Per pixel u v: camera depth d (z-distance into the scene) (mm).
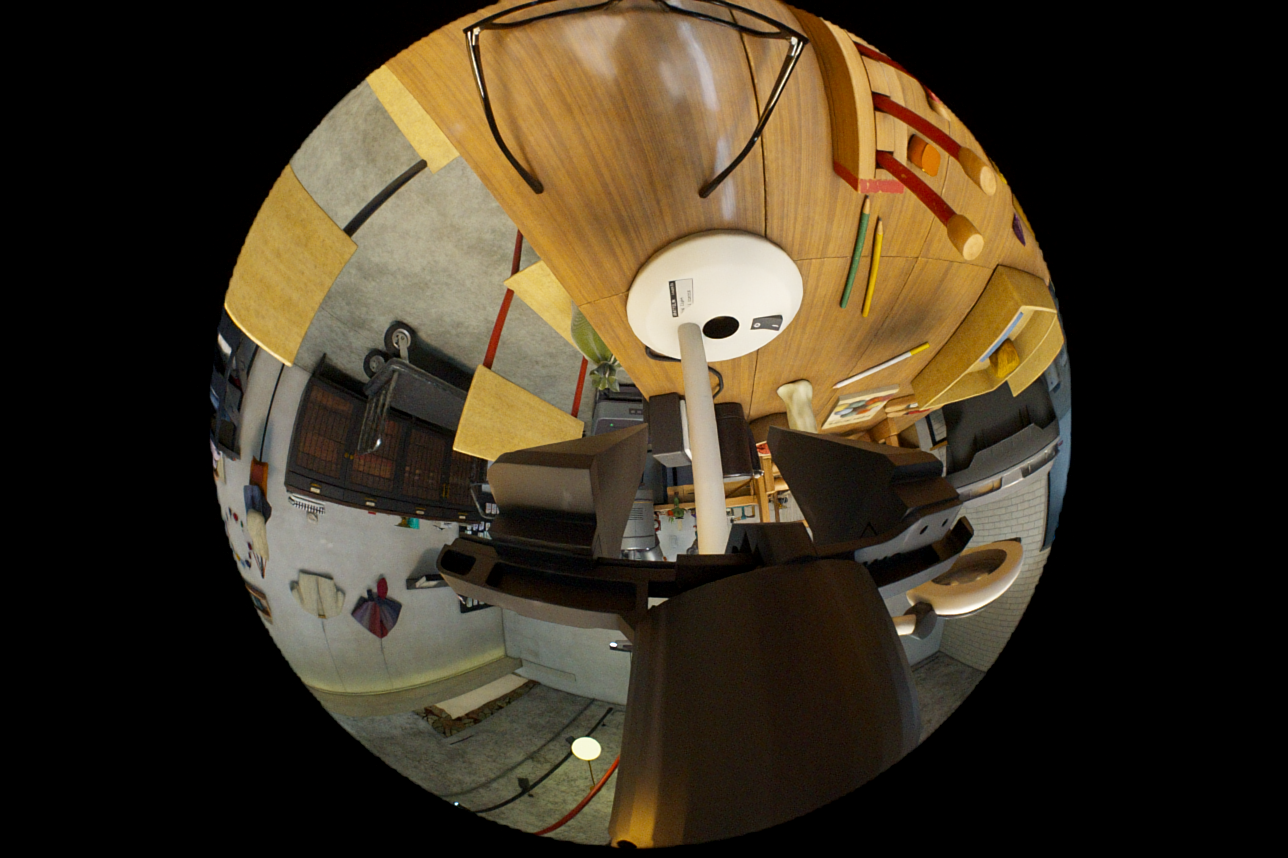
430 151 228
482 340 1404
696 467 199
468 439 459
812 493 94
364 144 269
